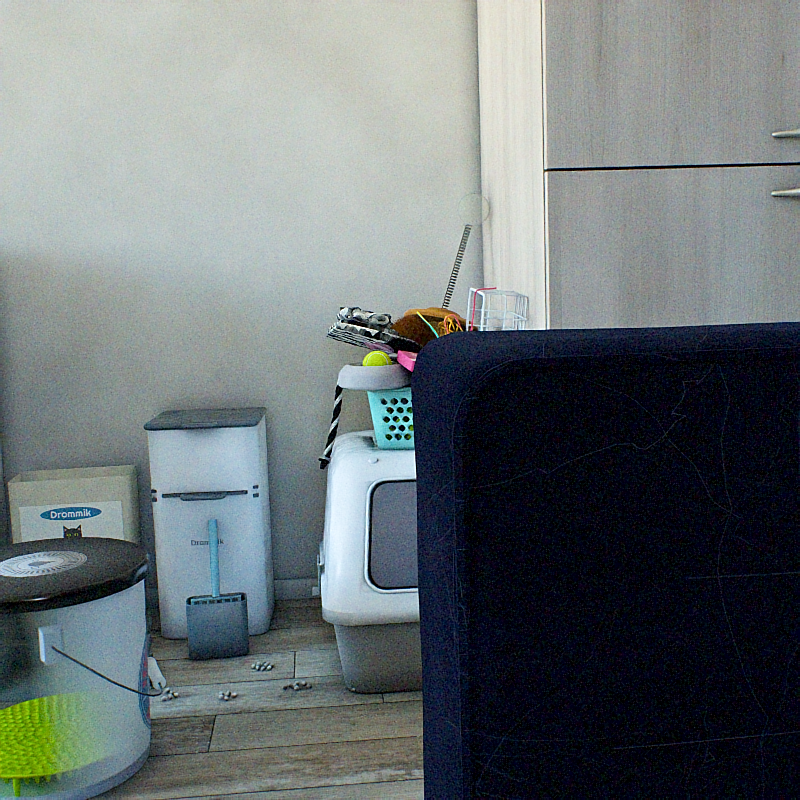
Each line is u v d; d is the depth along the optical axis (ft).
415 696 5.472
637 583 1.193
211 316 6.952
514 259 5.990
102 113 6.717
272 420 7.083
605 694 1.205
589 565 1.186
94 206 6.787
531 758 1.209
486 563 1.182
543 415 1.161
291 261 6.957
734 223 5.244
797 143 5.222
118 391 6.956
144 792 4.531
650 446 1.175
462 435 1.164
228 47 6.740
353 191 6.937
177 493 6.360
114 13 6.645
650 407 1.169
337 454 5.973
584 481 1.174
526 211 5.608
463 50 6.889
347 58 6.823
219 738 5.046
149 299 6.898
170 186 6.818
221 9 6.706
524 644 1.189
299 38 6.777
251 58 6.763
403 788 4.488
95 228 6.805
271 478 7.134
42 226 6.771
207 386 7.010
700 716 1.218
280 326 7.006
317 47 6.795
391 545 6.909
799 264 5.305
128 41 6.675
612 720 1.210
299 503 7.176
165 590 6.437
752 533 1.198
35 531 6.480
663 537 1.190
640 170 5.162
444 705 1.267
